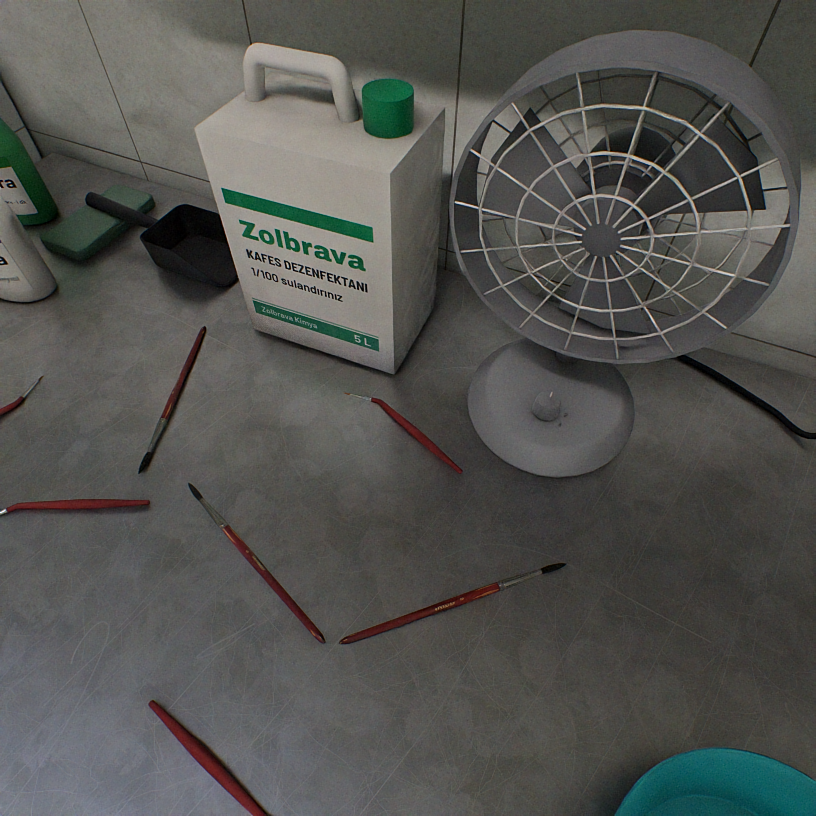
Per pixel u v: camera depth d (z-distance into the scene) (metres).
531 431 0.549
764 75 0.456
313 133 0.464
